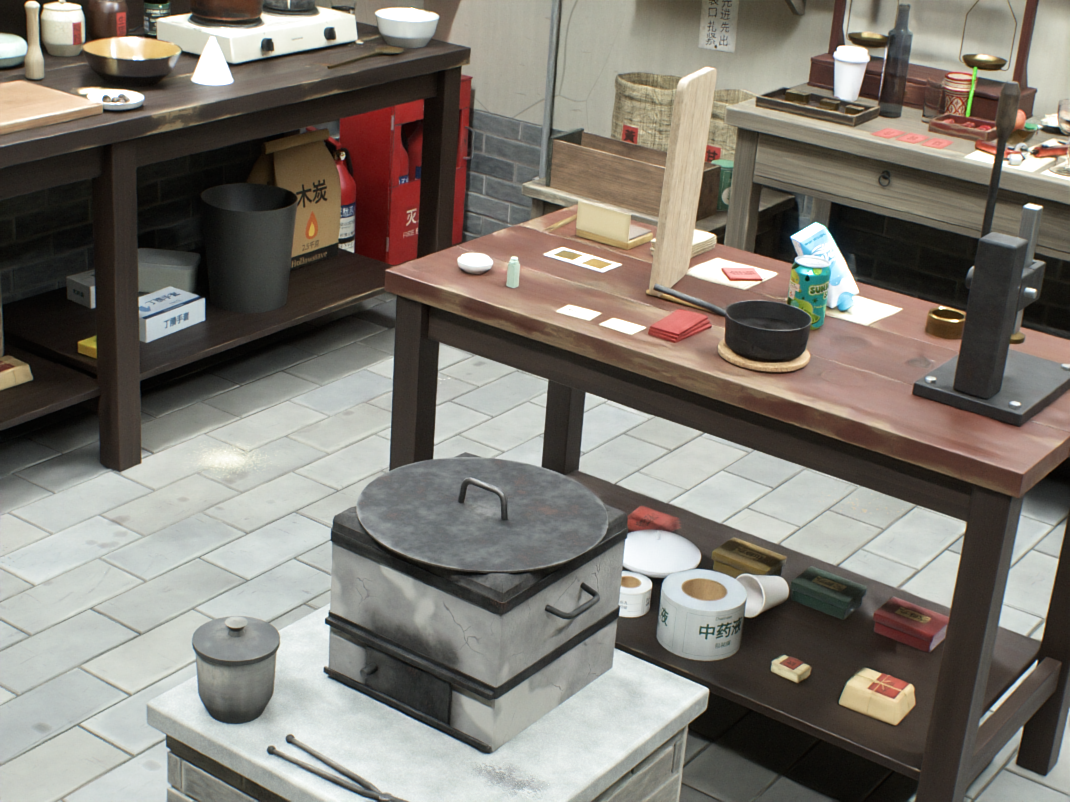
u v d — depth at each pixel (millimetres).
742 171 4485
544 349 3067
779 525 4164
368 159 5433
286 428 4472
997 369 2745
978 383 2750
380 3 5488
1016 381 2836
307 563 3843
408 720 2593
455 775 2476
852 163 4300
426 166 4878
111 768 3116
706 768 3236
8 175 3695
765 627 3235
